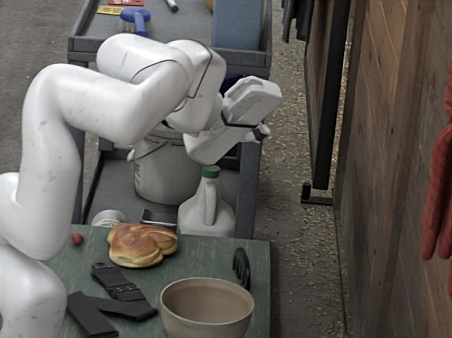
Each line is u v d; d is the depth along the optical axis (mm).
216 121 2346
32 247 1871
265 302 2523
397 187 2778
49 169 1834
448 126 1459
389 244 2829
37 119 1835
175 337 2261
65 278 2544
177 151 3661
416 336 2461
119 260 2604
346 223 3993
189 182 3717
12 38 5563
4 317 1905
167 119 2196
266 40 3086
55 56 5393
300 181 4434
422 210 2536
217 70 2188
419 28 2643
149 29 3199
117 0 3392
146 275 2583
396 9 3210
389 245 2830
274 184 4395
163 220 3636
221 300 2373
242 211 3149
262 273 2631
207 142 2376
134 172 3923
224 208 3276
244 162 3100
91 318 2379
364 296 3356
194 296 2372
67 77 1866
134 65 1923
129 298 2472
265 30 3235
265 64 3004
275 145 4706
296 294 3712
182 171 3693
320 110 4319
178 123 2181
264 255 2703
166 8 3370
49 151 1831
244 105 2319
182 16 3318
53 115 1851
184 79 1925
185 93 1943
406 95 2753
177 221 3329
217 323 2375
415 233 2597
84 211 3606
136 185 3785
